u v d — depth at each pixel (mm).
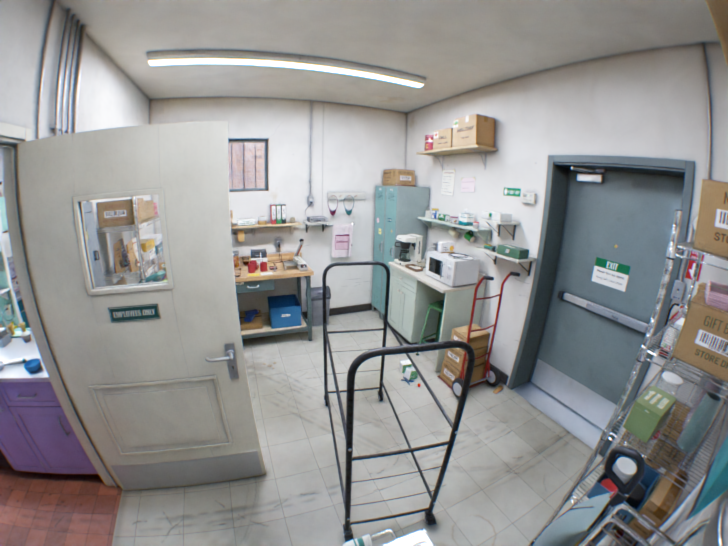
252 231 3561
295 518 1402
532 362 2576
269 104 3221
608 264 1868
